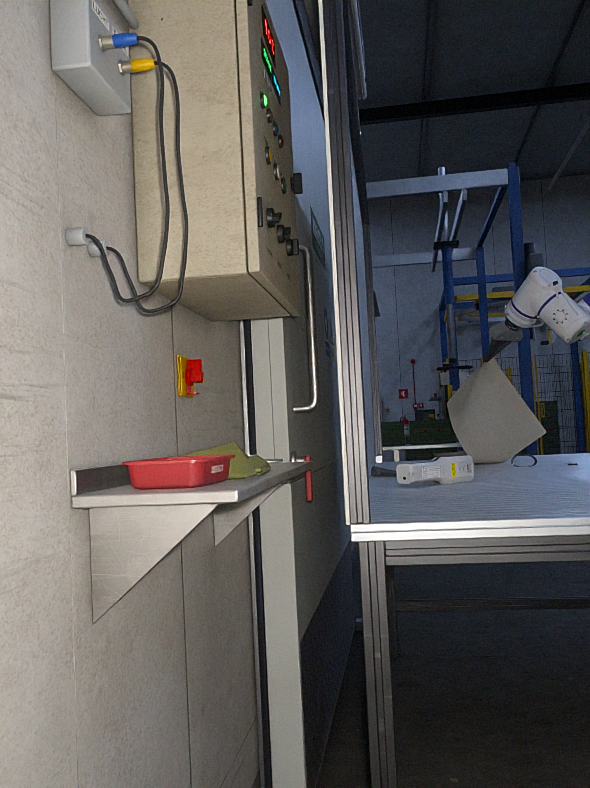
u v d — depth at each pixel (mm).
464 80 10528
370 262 2945
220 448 1024
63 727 777
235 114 1063
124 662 948
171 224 1071
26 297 752
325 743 2019
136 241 1082
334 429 2817
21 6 776
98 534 865
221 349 1559
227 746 1425
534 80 10636
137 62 911
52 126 832
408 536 1042
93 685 854
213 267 1058
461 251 8801
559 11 8867
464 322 15080
